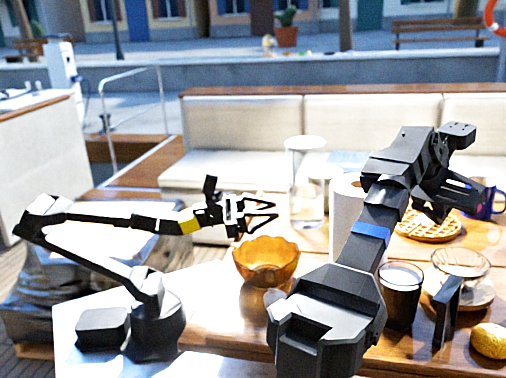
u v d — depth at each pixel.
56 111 3.073
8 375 1.763
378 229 0.524
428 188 0.687
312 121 2.581
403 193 0.548
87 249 1.008
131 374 0.961
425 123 2.434
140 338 1.026
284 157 2.608
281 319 0.429
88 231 1.880
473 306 0.853
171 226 0.956
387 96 2.461
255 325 0.885
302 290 0.515
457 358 0.775
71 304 1.208
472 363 0.763
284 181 2.302
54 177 3.073
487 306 0.864
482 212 1.218
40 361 1.825
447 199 0.681
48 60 5.246
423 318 0.873
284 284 1.004
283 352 0.426
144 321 1.002
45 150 2.974
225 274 1.054
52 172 3.051
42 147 2.944
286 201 1.417
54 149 3.064
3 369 1.795
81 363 1.000
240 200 1.002
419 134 0.603
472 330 0.808
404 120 2.458
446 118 2.404
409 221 1.209
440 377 0.741
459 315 0.875
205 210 0.954
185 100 2.732
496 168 2.260
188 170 2.492
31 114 2.834
